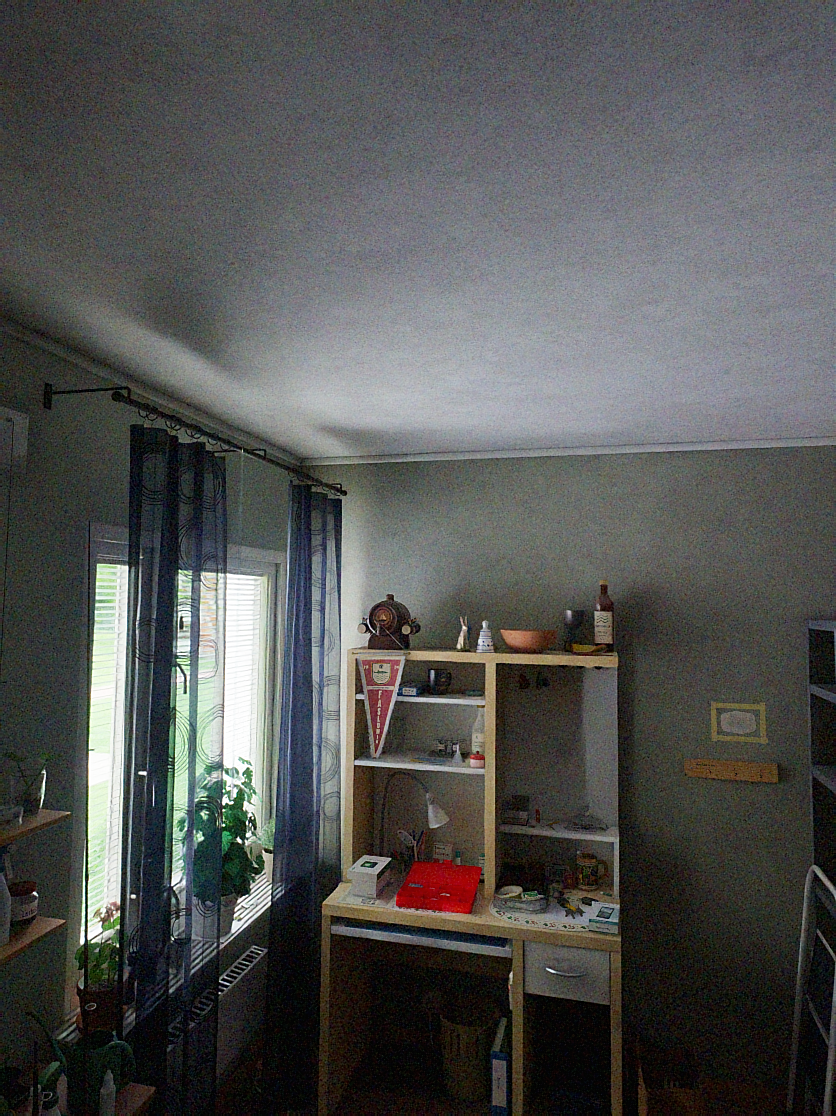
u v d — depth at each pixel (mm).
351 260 1408
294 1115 2634
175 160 1094
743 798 2802
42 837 1836
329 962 2623
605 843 2868
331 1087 2631
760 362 1966
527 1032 2578
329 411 2528
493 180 1136
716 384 2166
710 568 2893
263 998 2783
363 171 1116
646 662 2928
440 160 1086
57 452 1895
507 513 3115
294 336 1816
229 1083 2706
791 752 2772
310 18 825
